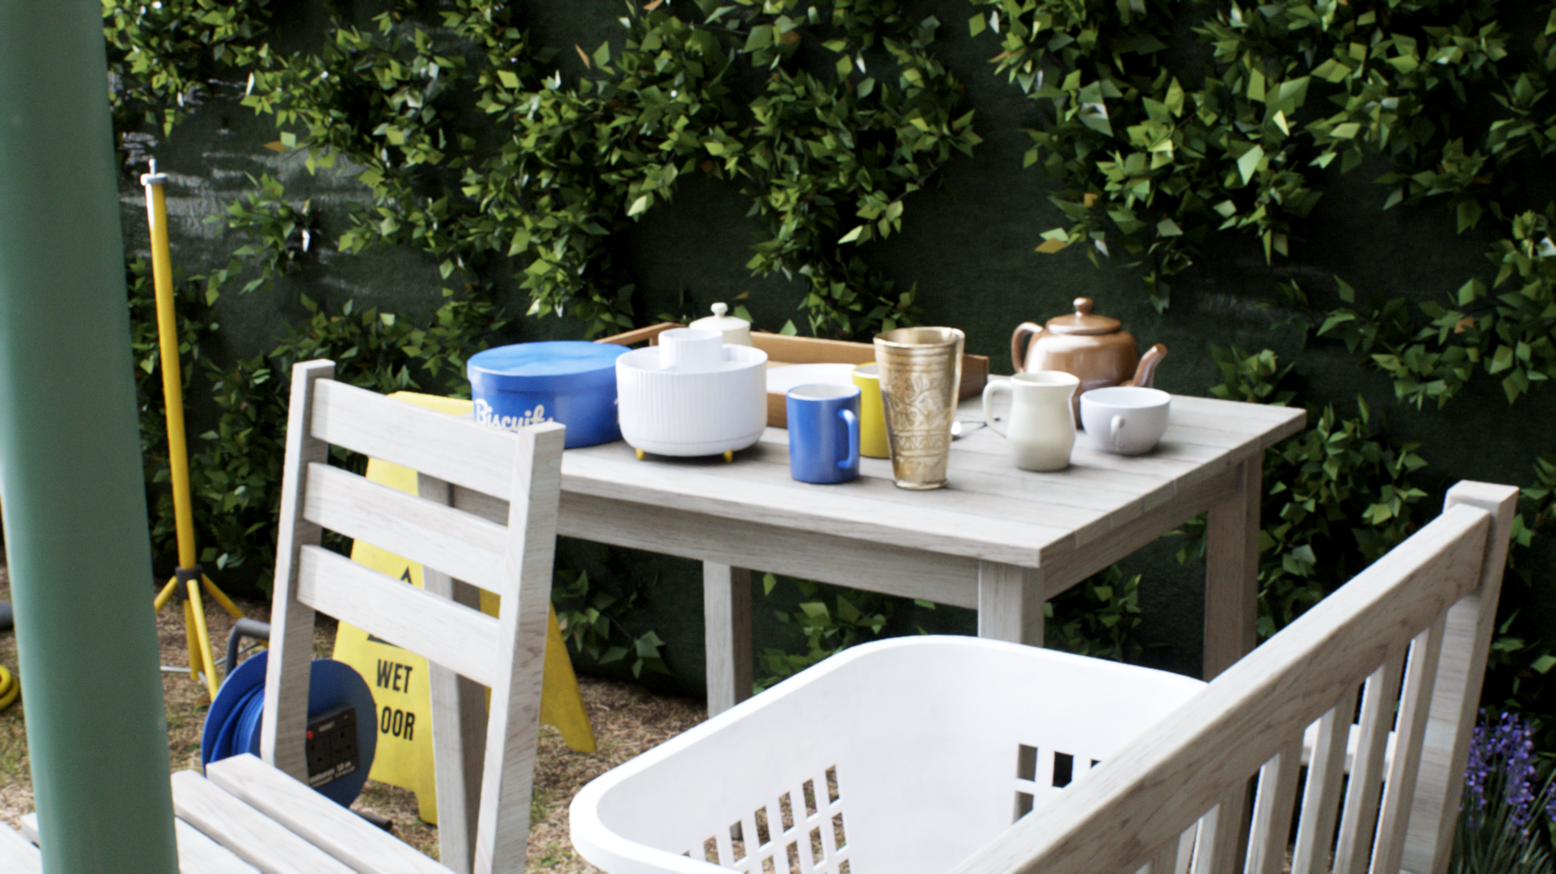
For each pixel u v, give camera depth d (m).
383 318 3.870
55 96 0.584
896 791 1.855
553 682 3.477
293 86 3.783
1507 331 2.658
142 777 0.634
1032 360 2.544
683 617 3.655
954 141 3.168
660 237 3.517
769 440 2.523
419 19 3.720
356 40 3.689
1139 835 1.185
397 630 2.165
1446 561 1.595
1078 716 1.801
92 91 0.593
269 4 3.904
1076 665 1.799
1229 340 2.984
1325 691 1.415
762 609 3.553
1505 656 2.764
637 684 3.792
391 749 3.300
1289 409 2.623
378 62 3.702
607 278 3.569
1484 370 2.789
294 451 2.306
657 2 3.351
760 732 1.713
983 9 3.097
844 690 1.811
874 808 1.841
